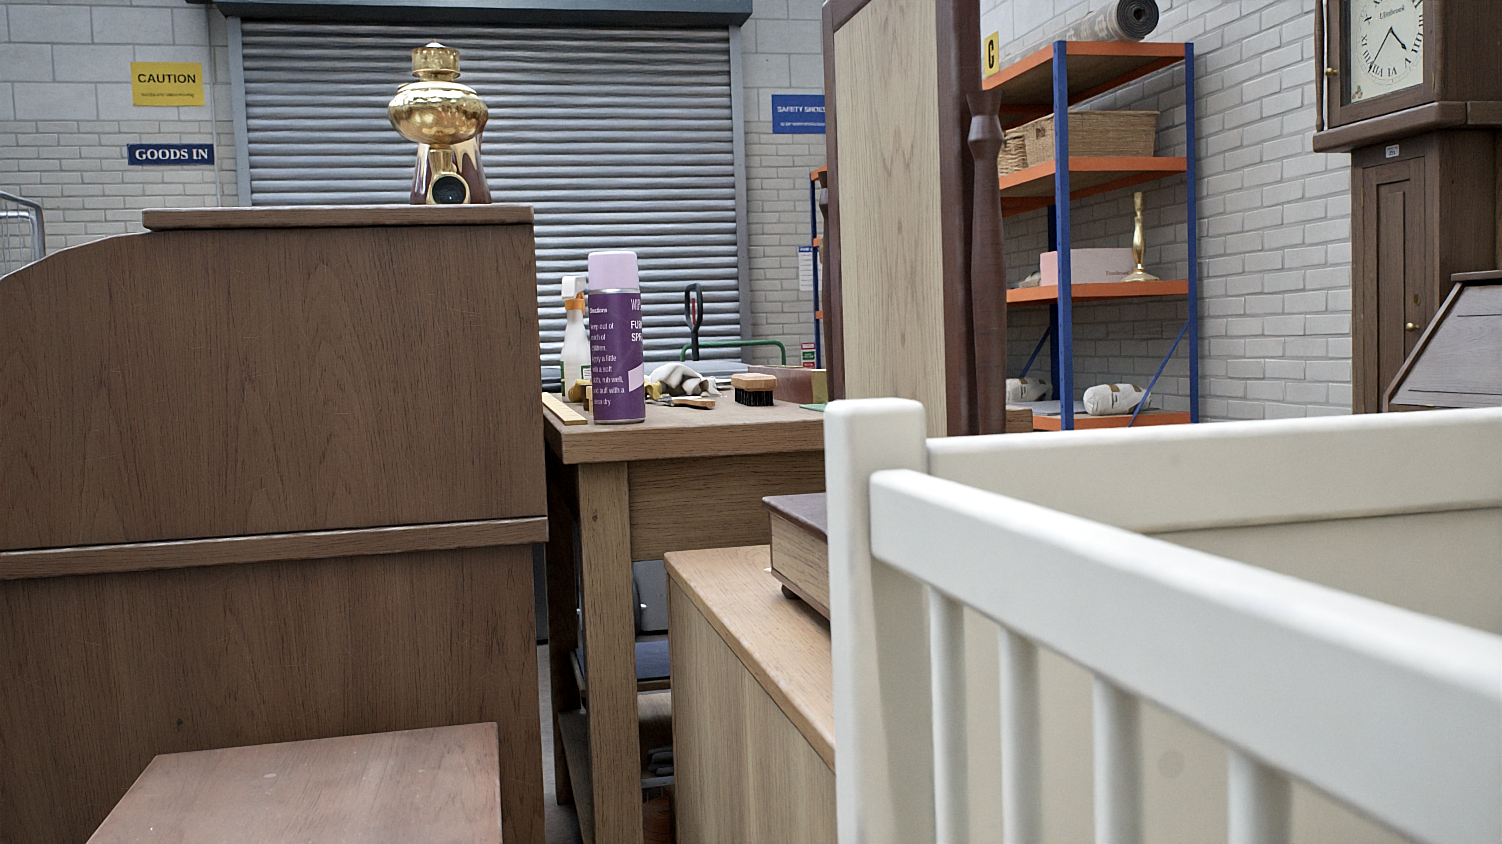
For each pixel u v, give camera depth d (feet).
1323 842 2.094
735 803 3.608
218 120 24.933
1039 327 20.127
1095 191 17.726
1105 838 1.192
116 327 4.468
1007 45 20.788
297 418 4.617
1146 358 16.920
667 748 7.375
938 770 1.638
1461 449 2.079
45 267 4.408
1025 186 17.487
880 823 1.872
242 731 4.667
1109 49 15.010
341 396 4.647
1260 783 0.956
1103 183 17.469
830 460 1.912
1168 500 1.968
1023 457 1.910
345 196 25.331
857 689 1.857
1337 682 0.826
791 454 5.185
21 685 4.495
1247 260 14.583
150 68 24.596
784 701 2.892
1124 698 1.174
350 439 4.662
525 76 25.962
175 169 24.812
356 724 4.755
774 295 27.576
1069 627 1.209
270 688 4.680
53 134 24.305
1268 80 14.033
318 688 4.718
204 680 4.629
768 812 3.162
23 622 4.485
